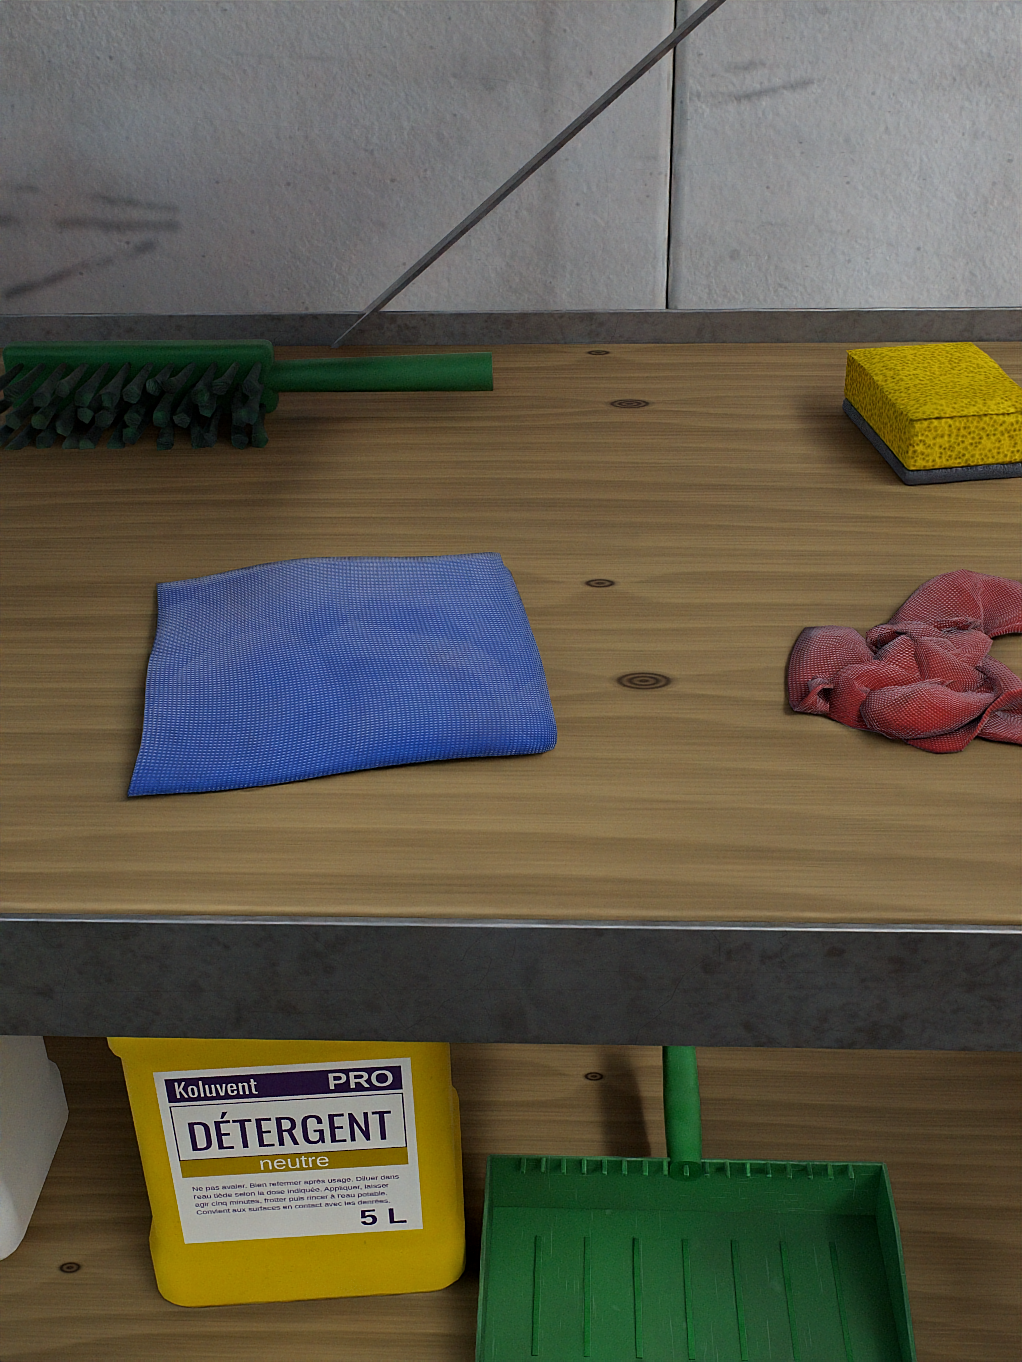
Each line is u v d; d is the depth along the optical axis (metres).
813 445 0.840
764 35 1.264
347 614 0.657
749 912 0.517
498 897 0.525
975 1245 0.986
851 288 1.365
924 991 0.524
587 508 0.780
